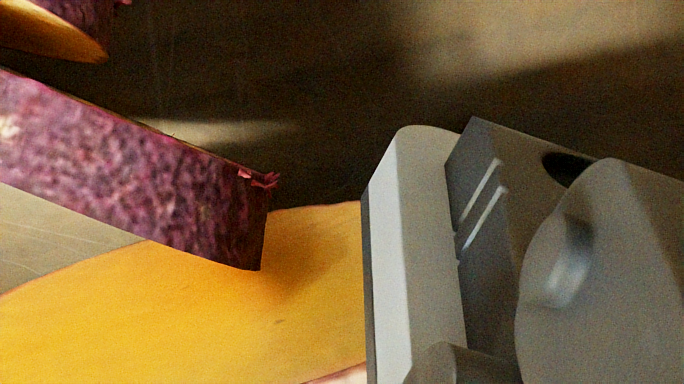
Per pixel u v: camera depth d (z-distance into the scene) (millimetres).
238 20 189
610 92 199
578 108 200
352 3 188
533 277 83
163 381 133
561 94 199
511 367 96
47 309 163
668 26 192
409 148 132
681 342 68
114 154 128
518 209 114
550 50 194
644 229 76
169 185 130
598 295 78
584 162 126
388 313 115
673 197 80
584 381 76
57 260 215
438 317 112
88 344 148
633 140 204
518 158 121
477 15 190
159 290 159
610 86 198
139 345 144
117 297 160
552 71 196
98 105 182
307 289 147
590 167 86
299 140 202
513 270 107
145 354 141
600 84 198
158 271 166
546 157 124
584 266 81
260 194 143
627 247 77
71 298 164
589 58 195
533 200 116
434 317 111
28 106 126
